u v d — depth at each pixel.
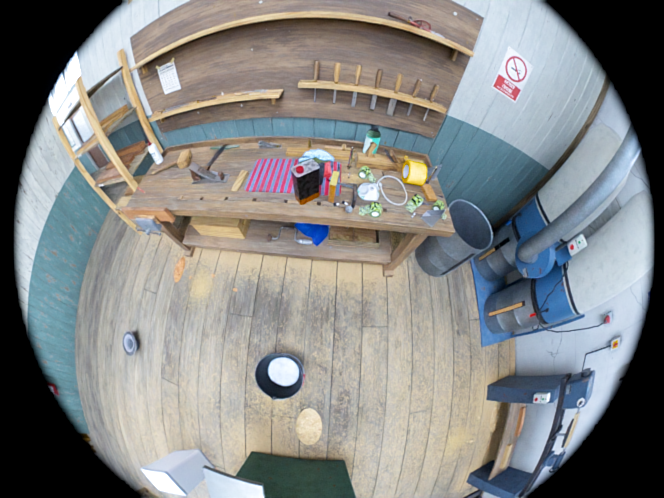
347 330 1.441
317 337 1.397
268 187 0.937
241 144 1.181
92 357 0.720
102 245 1.446
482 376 1.236
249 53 0.649
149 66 0.479
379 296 1.593
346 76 0.812
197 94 0.810
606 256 0.301
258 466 0.628
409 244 1.210
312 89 0.891
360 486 0.699
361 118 1.054
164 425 0.729
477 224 1.426
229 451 0.786
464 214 1.494
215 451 0.748
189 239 1.439
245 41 0.577
